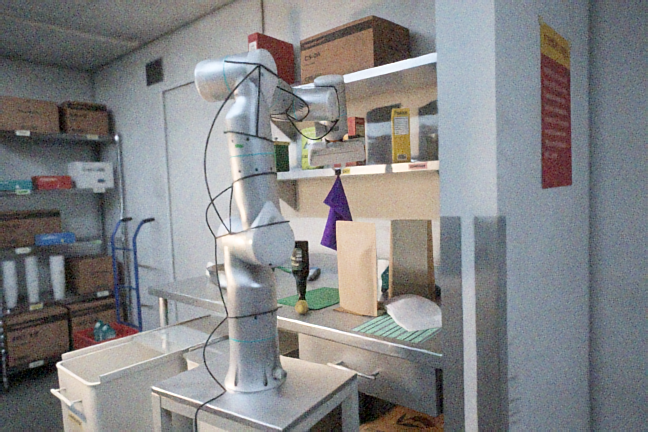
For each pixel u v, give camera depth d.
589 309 1.510
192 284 2.079
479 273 0.904
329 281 2.032
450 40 0.912
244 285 1.090
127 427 1.610
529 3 1.005
